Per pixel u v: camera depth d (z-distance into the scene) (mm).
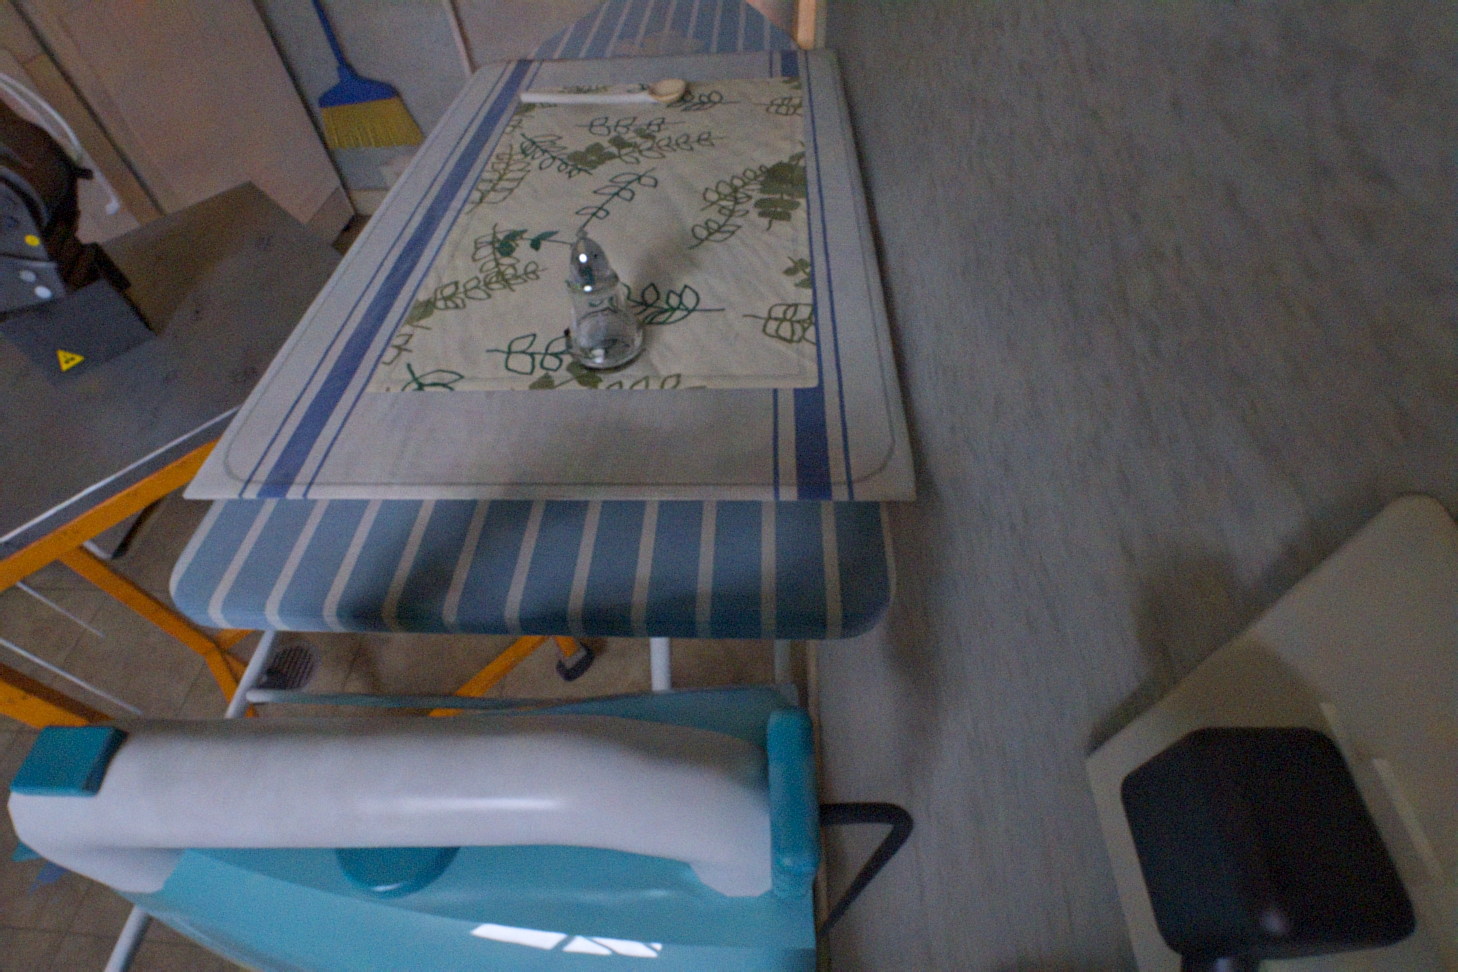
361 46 1925
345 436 388
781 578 319
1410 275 88
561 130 629
